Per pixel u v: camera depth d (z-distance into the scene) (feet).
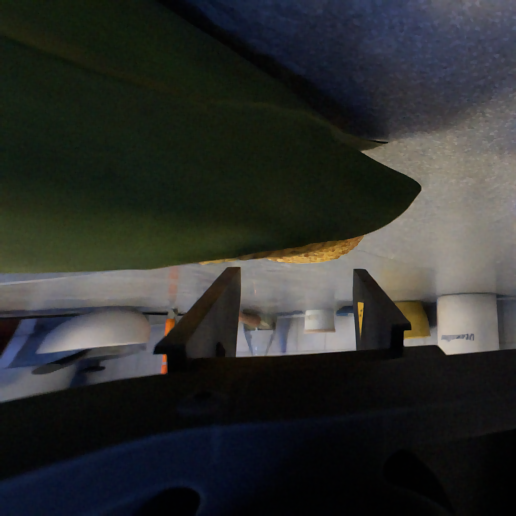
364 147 0.470
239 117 0.268
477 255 1.293
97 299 1.929
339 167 0.353
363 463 0.186
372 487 0.191
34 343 3.474
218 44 0.270
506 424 0.219
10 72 0.197
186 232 0.262
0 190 0.207
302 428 0.171
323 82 0.392
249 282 1.619
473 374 0.234
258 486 0.167
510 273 1.724
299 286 1.798
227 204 0.273
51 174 0.209
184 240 0.266
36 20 0.200
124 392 0.176
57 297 1.778
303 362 0.256
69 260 0.245
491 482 0.277
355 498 0.182
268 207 0.300
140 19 0.229
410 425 0.194
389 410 0.188
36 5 0.203
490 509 0.282
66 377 4.399
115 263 0.259
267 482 0.168
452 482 0.263
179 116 0.232
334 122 0.468
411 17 0.316
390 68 0.379
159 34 0.233
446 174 0.634
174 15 0.254
